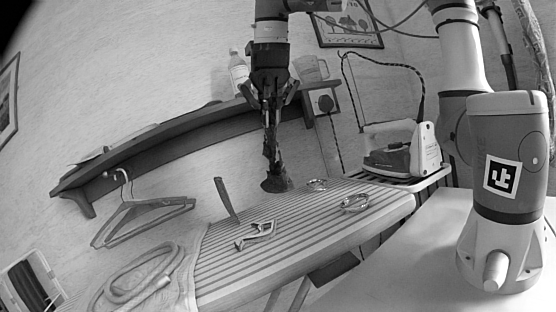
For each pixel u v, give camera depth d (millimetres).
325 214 386
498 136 133
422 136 395
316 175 869
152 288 239
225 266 293
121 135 475
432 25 721
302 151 819
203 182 663
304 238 319
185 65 534
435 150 424
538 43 201
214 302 221
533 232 138
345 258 348
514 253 147
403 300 210
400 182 484
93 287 291
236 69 536
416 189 413
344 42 791
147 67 462
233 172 709
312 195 522
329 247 286
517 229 145
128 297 219
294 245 306
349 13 764
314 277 322
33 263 253
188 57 530
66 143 342
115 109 439
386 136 1009
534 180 123
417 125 400
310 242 303
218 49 574
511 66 357
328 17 726
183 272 292
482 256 176
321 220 366
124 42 376
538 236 136
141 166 525
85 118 373
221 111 523
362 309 217
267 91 347
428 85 944
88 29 249
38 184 274
